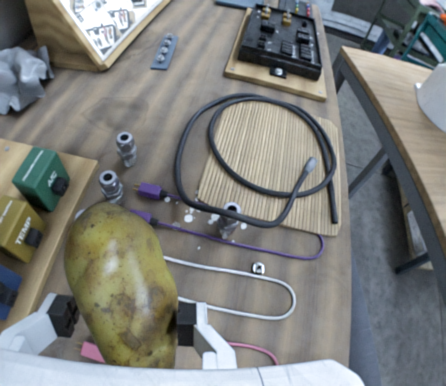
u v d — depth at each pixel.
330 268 0.313
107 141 0.367
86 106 0.398
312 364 0.095
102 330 0.112
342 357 0.259
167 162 0.361
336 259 0.320
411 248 1.205
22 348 0.094
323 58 0.575
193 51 0.511
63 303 0.124
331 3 2.541
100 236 0.122
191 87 0.449
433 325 1.139
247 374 0.090
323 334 0.271
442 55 1.185
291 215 0.339
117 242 0.124
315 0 2.537
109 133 0.374
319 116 0.456
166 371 0.090
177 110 0.415
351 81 0.542
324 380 0.087
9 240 0.215
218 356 0.105
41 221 0.266
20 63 0.357
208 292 0.282
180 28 0.560
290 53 0.475
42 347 0.113
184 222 0.320
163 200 0.331
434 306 1.196
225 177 0.355
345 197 0.372
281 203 0.346
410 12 1.515
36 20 0.394
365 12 2.524
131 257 0.126
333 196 0.354
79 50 0.447
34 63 0.374
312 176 0.376
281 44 0.504
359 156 1.677
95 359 0.221
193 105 0.425
